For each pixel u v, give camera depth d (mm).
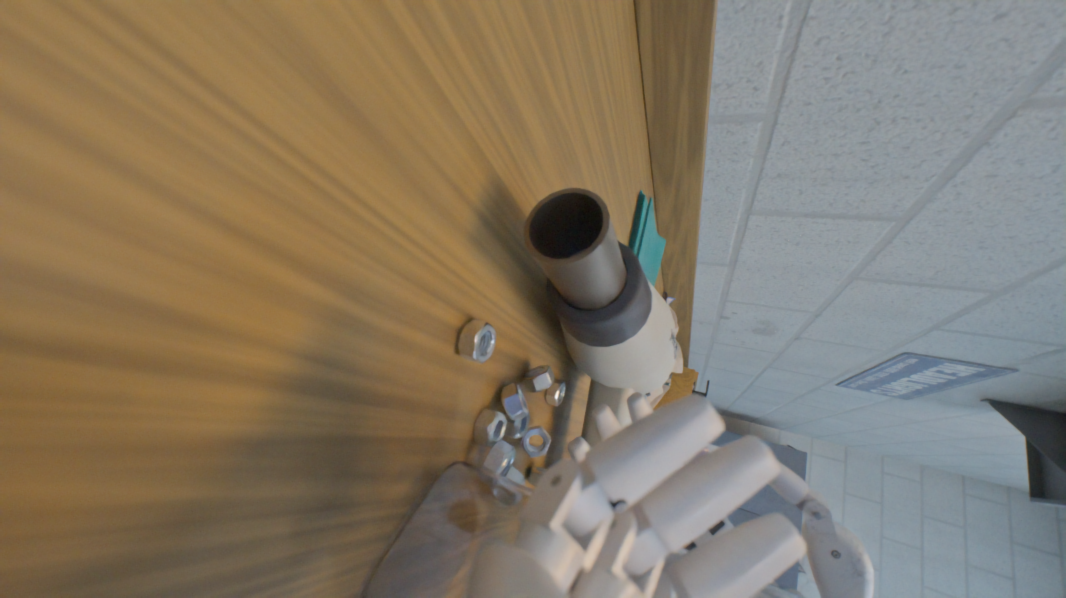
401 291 138
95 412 71
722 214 650
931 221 531
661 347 253
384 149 122
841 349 1057
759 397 1976
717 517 87
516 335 229
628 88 371
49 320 65
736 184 573
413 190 136
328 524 124
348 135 110
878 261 648
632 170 439
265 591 107
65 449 69
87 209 67
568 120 251
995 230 514
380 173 122
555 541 75
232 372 91
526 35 188
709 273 862
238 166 86
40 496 67
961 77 357
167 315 79
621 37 327
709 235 720
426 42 131
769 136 477
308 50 96
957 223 521
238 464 96
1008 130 389
